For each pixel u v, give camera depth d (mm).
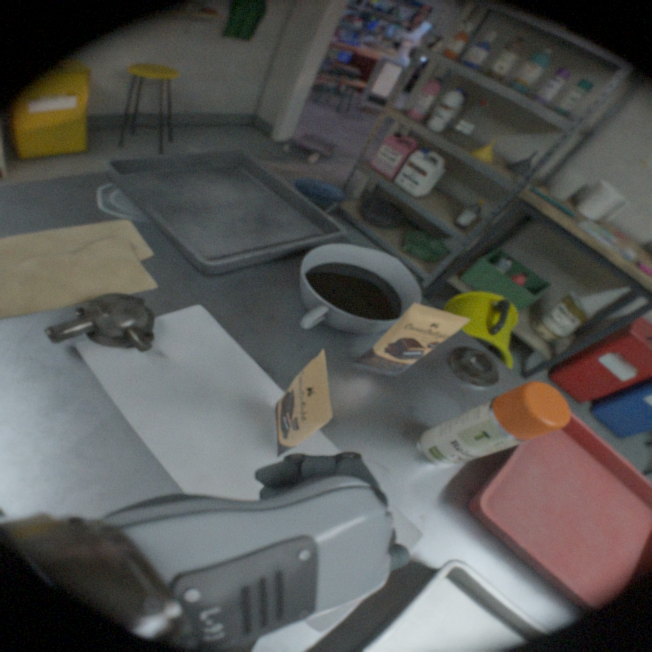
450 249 2458
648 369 1681
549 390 377
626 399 1829
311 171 2822
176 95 2401
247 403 453
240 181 794
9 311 418
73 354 419
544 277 2138
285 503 104
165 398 421
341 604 103
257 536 91
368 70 4647
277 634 299
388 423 510
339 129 3750
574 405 2010
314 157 2879
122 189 631
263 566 85
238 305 560
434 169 1900
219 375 466
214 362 476
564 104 1380
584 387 1960
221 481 382
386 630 300
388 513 119
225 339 505
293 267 664
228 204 720
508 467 474
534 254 2113
